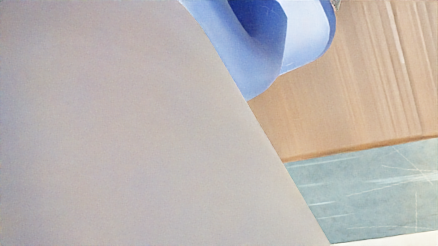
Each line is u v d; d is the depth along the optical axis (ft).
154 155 0.257
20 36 0.331
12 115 0.278
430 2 0.990
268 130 1.104
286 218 0.258
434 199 3.918
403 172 3.891
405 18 1.004
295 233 0.251
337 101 1.067
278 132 1.102
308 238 0.256
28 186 0.242
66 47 0.321
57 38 0.328
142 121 0.276
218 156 0.272
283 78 1.069
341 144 1.092
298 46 0.917
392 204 3.973
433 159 3.833
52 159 0.252
